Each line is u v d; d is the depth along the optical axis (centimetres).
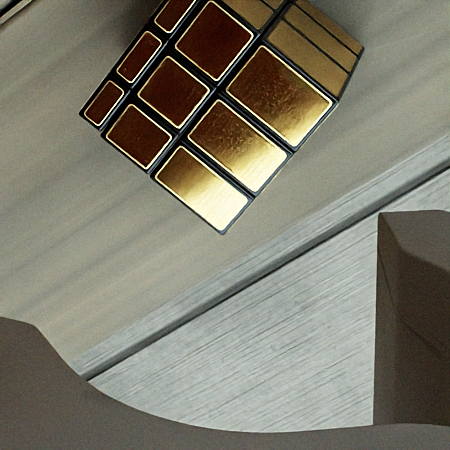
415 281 19.6
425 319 19.6
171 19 34.2
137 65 34.9
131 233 43.6
